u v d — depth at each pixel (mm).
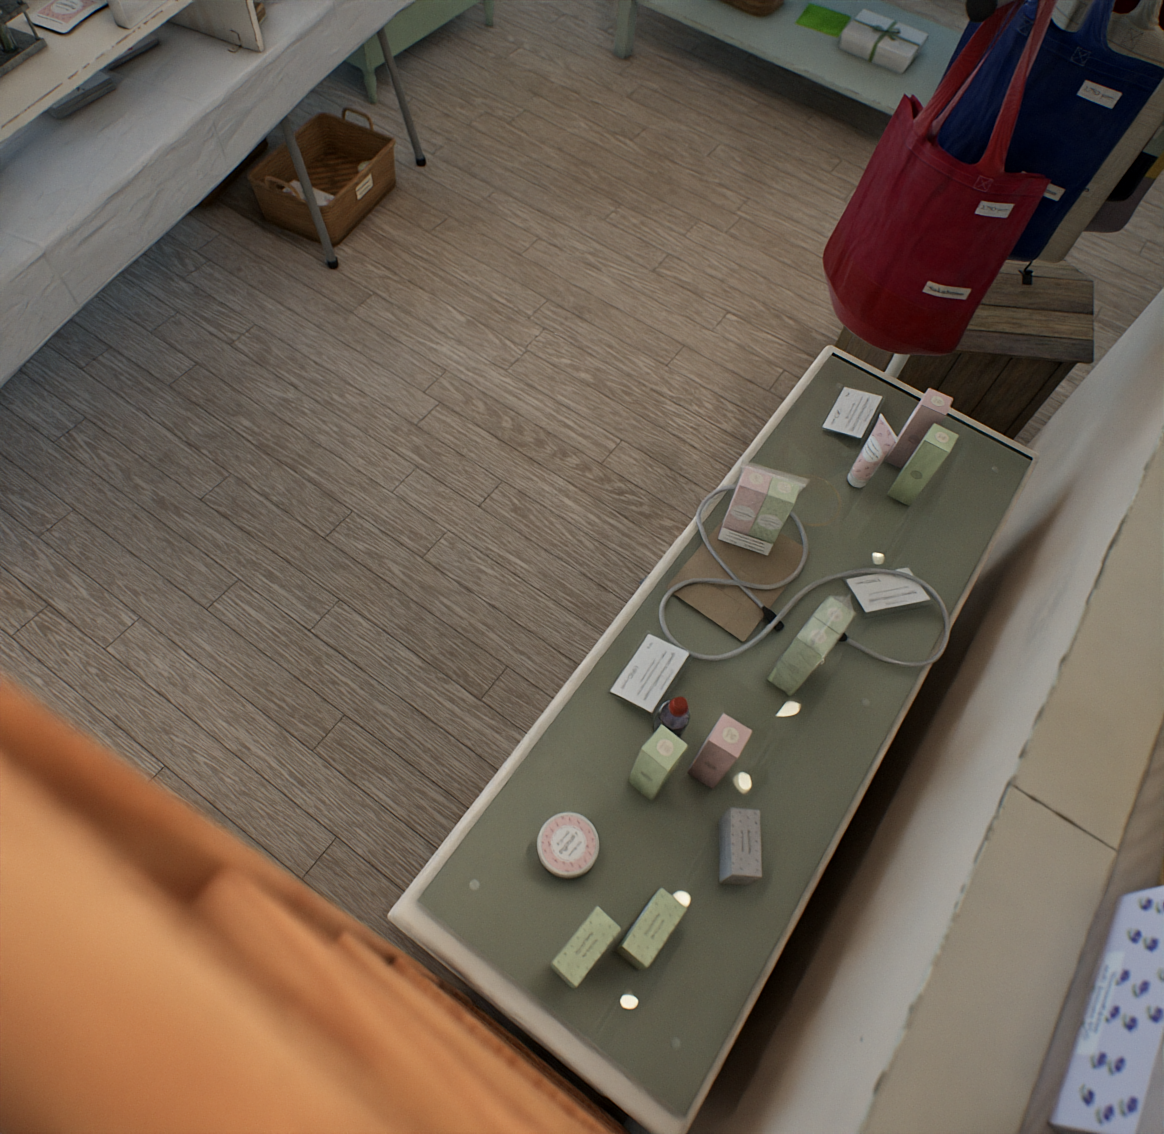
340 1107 85
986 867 725
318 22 2016
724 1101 1018
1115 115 1071
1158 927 655
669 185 2888
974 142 1178
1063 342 1898
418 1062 220
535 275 2628
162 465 2193
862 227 1247
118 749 1825
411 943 1674
